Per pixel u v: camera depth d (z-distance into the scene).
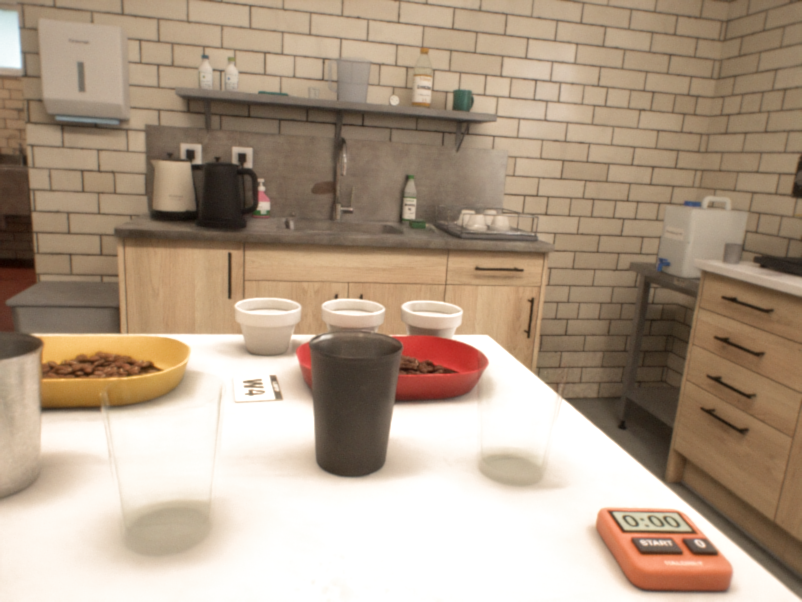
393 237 2.271
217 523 0.437
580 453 0.583
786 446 1.869
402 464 0.539
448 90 2.738
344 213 2.692
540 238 3.000
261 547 0.414
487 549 0.428
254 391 0.675
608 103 2.909
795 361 1.842
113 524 0.428
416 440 0.587
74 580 0.371
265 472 0.511
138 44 2.440
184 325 2.190
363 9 2.584
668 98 2.967
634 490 0.521
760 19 2.729
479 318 2.424
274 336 0.789
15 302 2.176
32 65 2.382
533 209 2.956
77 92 2.320
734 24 2.882
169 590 0.368
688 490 2.373
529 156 2.889
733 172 2.874
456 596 0.379
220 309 2.203
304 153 2.664
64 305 2.212
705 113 3.026
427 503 0.480
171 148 2.548
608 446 0.602
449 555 0.418
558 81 2.833
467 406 0.678
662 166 3.045
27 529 0.416
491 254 2.371
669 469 2.410
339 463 0.508
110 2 2.386
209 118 2.552
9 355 0.486
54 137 2.456
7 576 0.371
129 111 2.467
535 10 2.735
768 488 1.934
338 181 2.649
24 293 2.282
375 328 0.825
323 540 0.426
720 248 2.409
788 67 2.577
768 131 2.676
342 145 2.463
